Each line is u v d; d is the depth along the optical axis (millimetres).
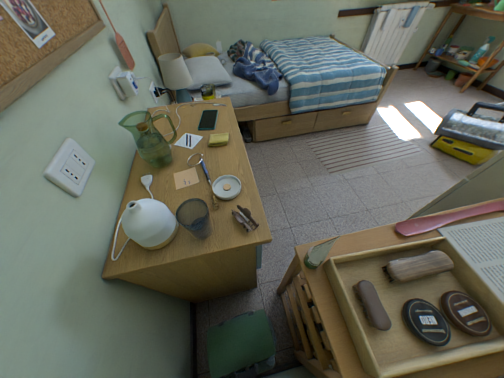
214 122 776
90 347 363
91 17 563
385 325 346
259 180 1571
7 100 288
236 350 596
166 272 500
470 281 393
